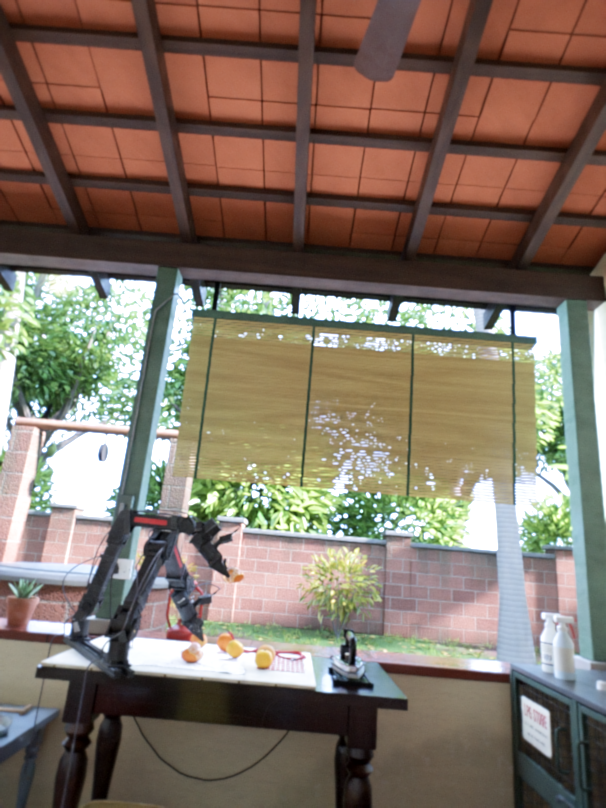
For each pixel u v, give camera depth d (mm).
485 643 9183
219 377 2836
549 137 2314
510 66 2044
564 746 2081
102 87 2266
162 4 1977
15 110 2358
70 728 1573
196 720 1586
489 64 2045
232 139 2428
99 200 2793
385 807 2013
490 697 2128
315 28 2011
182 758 2051
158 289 2720
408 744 2076
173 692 1607
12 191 2780
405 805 2016
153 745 2062
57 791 1528
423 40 2022
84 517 9669
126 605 1572
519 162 2427
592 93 2134
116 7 1997
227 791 2021
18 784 2018
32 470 5488
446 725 2097
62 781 1530
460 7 1913
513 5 1895
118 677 1434
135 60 2159
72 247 2779
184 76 2199
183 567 1931
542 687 1862
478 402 2825
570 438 2578
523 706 2001
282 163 2516
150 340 2617
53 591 4294
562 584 9421
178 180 2482
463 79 1996
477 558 9597
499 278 2762
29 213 2911
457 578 9491
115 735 1875
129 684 1538
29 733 1813
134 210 2833
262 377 2849
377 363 2864
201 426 2781
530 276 2768
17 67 2129
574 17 1916
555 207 2452
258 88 2223
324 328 2920
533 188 2538
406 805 2016
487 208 2633
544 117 2232
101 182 2654
